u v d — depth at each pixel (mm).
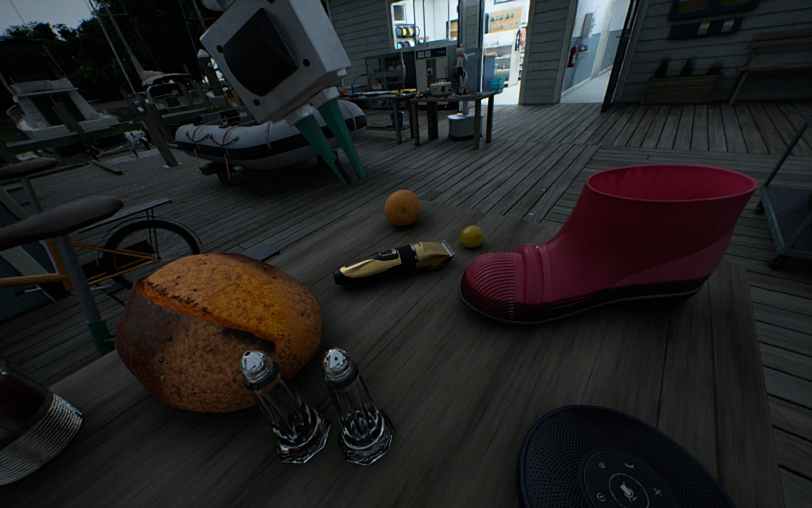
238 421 281
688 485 182
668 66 4723
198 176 4454
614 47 9478
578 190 2599
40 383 271
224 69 289
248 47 253
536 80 6034
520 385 279
